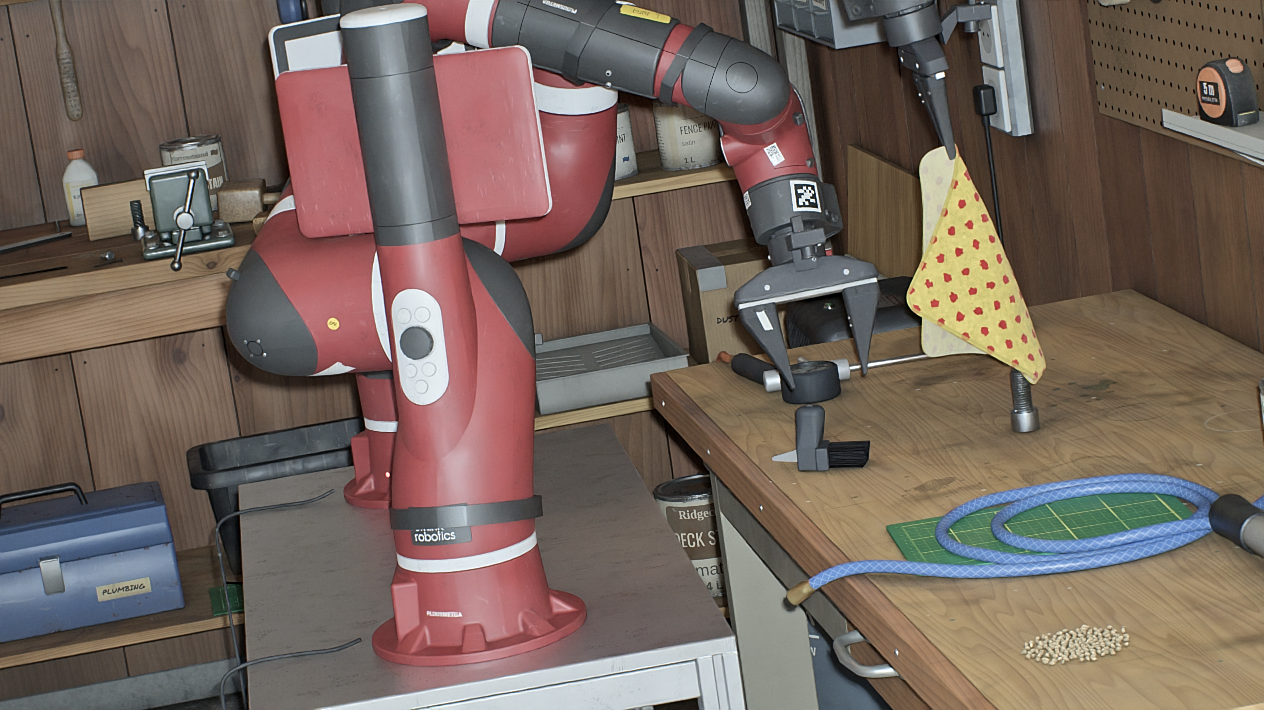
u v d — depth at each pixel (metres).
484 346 3.041
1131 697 2.514
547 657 2.997
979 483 3.207
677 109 5.603
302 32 3.553
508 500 3.040
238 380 5.870
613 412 5.627
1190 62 3.577
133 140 5.761
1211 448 3.212
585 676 2.969
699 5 5.895
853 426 3.516
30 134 5.747
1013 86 4.313
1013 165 4.468
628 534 3.387
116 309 5.179
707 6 5.898
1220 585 2.765
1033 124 4.335
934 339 3.365
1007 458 3.288
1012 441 3.353
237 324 3.131
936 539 3.016
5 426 5.812
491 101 2.999
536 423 5.607
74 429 5.834
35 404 5.814
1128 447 3.262
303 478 3.851
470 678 2.967
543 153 3.008
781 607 3.933
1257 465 3.126
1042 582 2.847
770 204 3.382
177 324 5.200
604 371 5.626
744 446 3.498
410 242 2.996
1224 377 3.495
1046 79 4.238
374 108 2.975
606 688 2.976
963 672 2.633
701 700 2.995
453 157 3.022
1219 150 3.533
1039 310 3.969
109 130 5.750
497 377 3.039
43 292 5.129
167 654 5.938
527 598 3.059
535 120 2.997
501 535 3.038
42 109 5.723
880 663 3.098
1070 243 4.260
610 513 3.483
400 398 3.036
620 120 5.614
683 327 5.997
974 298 3.334
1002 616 2.766
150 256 5.154
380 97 2.970
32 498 5.843
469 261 3.083
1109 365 3.627
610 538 3.381
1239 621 2.661
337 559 3.456
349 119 3.042
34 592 5.407
